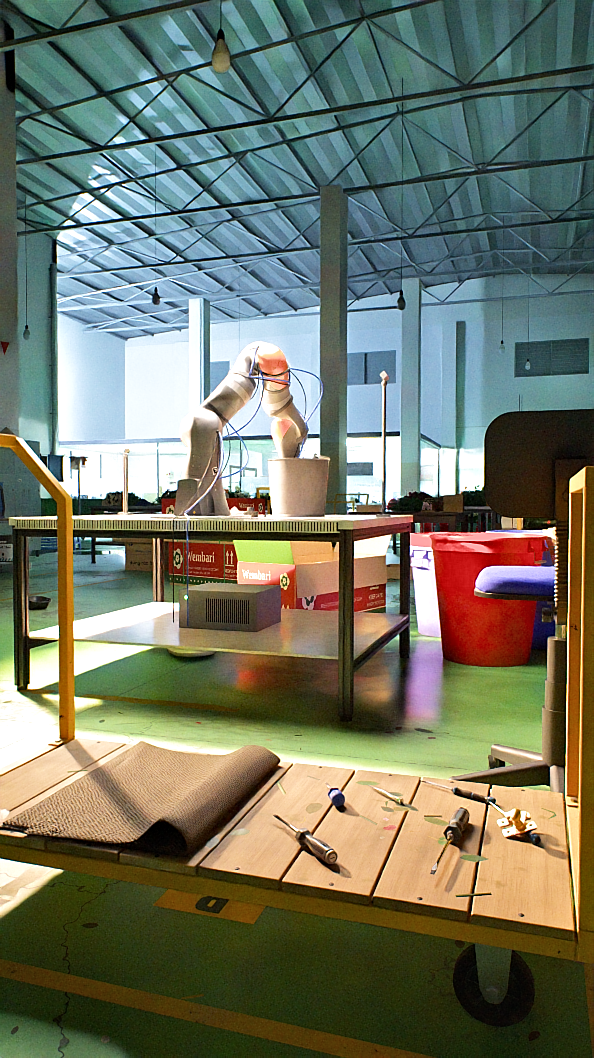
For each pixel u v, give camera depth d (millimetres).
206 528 2935
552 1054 1115
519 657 3804
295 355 28161
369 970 1316
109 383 29329
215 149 15843
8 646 4313
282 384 3222
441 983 1280
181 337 29585
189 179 17122
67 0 11179
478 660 3788
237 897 1242
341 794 1512
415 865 1270
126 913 1499
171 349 29737
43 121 14273
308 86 13838
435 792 1592
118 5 11342
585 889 1073
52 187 16942
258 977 1296
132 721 2825
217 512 3069
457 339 26309
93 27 9895
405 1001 1234
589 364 25011
